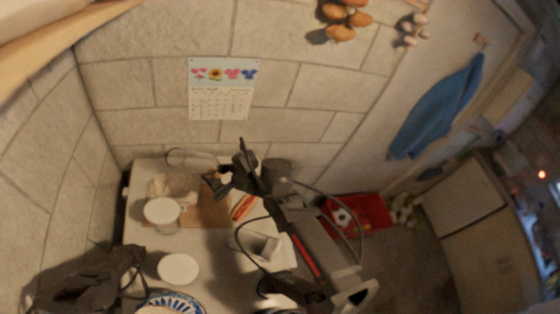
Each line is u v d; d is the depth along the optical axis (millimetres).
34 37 119
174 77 680
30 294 314
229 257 702
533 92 482
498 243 903
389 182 1610
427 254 1478
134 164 941
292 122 907
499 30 386
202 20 515
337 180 1465
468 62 597
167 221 624
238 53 621
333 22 519
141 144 953
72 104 592
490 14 338
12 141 348
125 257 498
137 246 588
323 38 573
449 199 1471
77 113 631
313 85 742
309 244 354
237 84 724
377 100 795
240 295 615
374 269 1420
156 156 1031
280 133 963
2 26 90
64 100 542
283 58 642
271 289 535
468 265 1134
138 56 595
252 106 822
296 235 384
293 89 756
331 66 671
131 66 622
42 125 449
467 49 538
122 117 804
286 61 655
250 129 928
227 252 714
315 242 356
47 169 475
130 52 578
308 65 666
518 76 511
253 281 649
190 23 520
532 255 549
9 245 304
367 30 532
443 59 613
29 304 298
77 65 584
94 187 765
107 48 552
